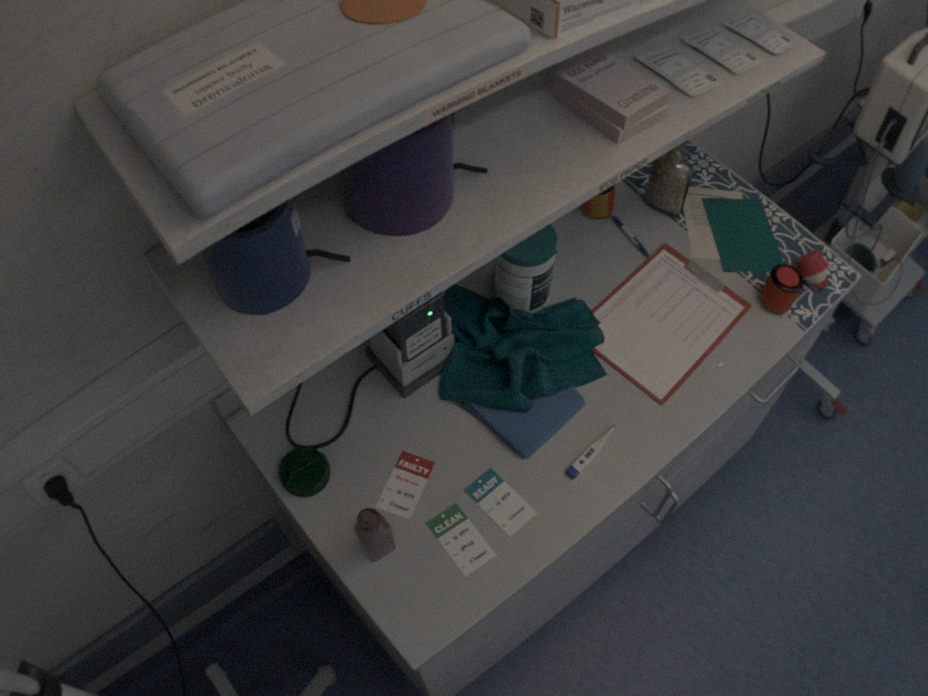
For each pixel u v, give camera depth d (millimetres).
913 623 1895
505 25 691
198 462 1364
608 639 1937
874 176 2172
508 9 766
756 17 1258
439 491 1221
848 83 2334
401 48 669
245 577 1854
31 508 1016
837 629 1910
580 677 1882
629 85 1034
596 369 1338
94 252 879
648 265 1463
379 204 895
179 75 662
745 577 2015
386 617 1109
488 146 1033
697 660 1892
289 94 634
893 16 2198
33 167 730
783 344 1367
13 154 698
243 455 1455
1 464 951
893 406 2303
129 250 919
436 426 1284
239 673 1886
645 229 1520
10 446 967
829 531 2077
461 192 984
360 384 1329
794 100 2089
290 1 729
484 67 694
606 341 1367
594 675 1884
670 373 1330
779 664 1869
